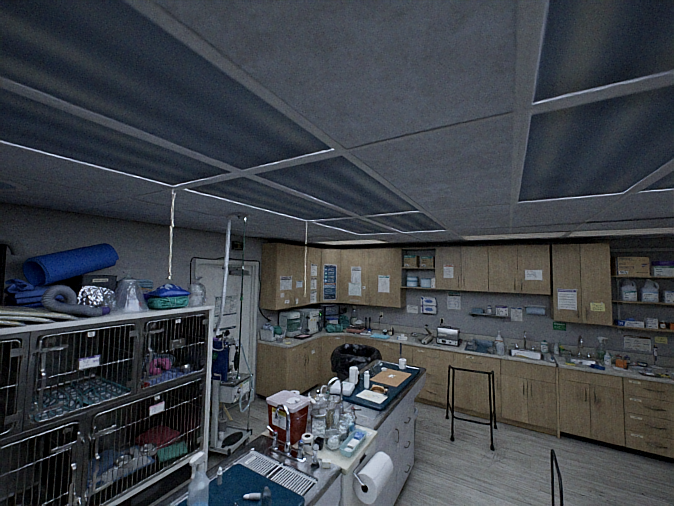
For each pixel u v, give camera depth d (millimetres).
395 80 748
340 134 1052
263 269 4628
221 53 660
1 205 2267
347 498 1668
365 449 1848
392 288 5076
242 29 597
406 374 3058
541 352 4123
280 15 562
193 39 618
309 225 3246
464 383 4144
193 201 2168
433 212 2410
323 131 1032
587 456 3230
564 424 3554
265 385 4412
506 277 4211
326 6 541
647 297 3552
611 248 3897
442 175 1477
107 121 977
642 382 3234
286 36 613
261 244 4661
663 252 3647
